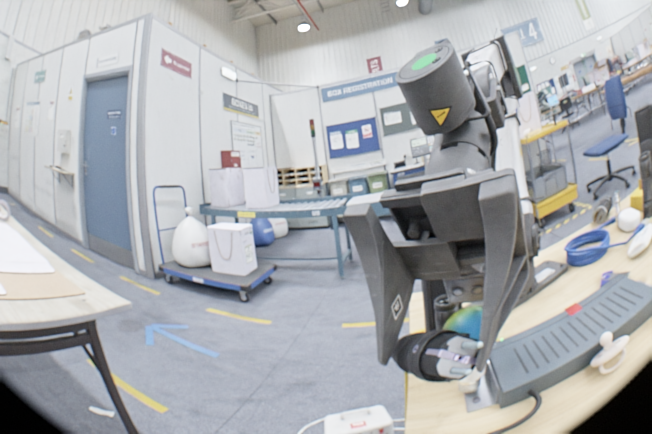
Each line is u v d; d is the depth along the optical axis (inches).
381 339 4.35
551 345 3.56
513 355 4.35
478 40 556.32
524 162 151.86
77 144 103.79
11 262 11.00
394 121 193.85
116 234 81.32
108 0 291.79
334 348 37.32
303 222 164.91
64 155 103.63
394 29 621.48
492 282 3.80
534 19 527.58
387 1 653.14
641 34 326.04
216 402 17.62
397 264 6.22
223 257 74.98
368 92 208.18
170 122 114.31
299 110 217.23
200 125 134.77
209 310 54.50
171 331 38.85
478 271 5.91
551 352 3.18
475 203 5.21
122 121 103.02
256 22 703.56
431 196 5.75
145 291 57.86
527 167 149.49
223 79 169.09
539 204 66.20
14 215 74.83
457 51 200.50
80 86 117.83
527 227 10.59
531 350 4.02
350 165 187.78
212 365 28.84
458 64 8.58
